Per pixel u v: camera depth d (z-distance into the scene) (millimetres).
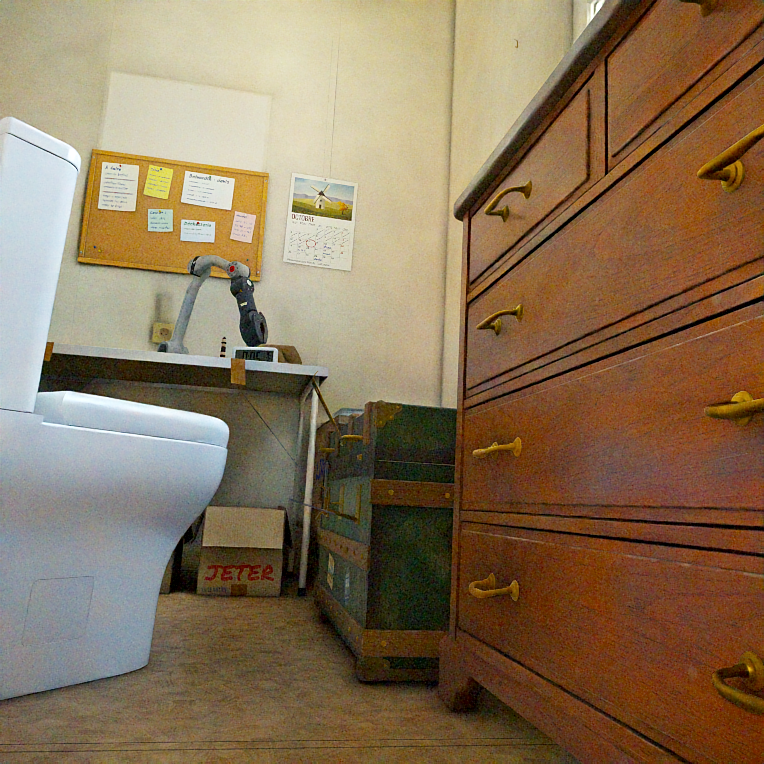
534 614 850
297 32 3287
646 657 618
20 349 1010
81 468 1089
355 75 3311
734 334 542
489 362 1084
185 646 1455
